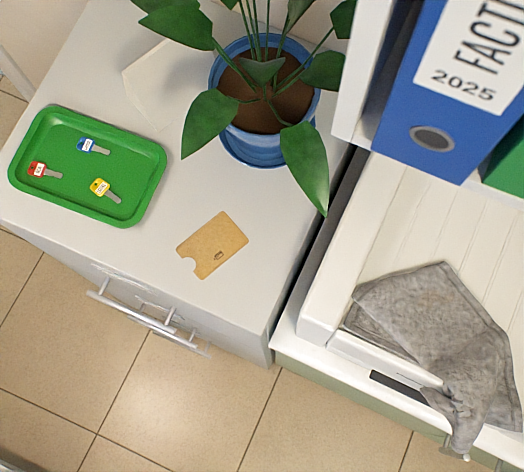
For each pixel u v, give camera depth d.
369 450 1.834
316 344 0.993
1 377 1.904
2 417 1.876
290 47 0.890
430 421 0.996
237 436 1.849
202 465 1.831
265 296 0.924
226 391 1.881
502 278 0.845
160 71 0.917
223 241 0.945
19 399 1.887
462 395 0.760
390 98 0.430
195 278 0.933
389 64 0.536
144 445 1.847
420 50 0.369
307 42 1.029
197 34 0.727
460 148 0.450
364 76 0.433
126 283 1.100
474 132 0.423
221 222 0.952
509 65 0.347
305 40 1.031
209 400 1.875
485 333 0.813
